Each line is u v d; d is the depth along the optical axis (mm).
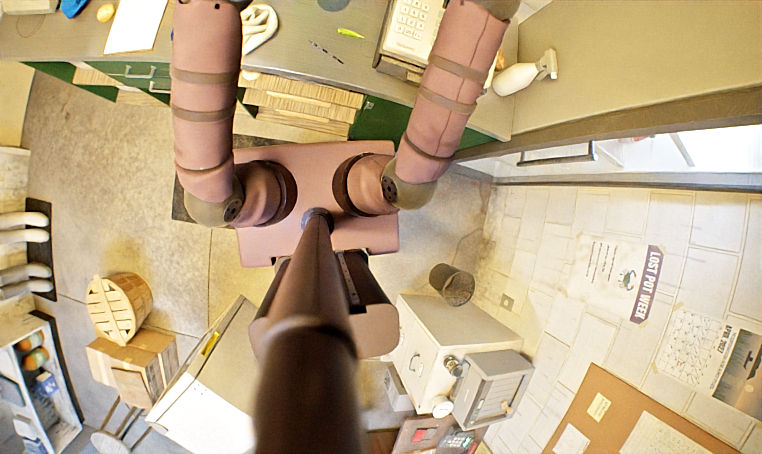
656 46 321
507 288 1553
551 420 943
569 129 611
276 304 131
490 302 1687
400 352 1572
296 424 52
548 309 1198
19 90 712
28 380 797
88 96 1021
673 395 467
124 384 949
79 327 1156
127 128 1172
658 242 682
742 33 146
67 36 377
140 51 489
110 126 1125
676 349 516
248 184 459
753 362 262
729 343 345
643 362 627
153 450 1399
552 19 648
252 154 570
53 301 1042
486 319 1559
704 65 227
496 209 1812
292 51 630
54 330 1041
